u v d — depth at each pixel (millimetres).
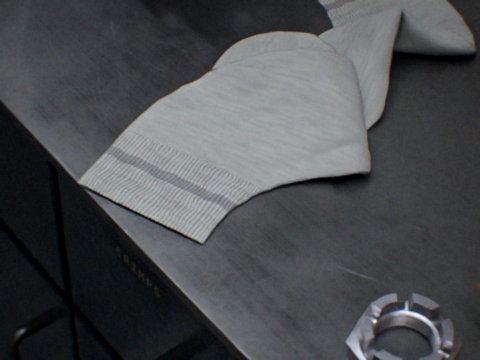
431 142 583
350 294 510
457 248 532
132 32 639
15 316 874
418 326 492
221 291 508
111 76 611
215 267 518
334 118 567
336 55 589
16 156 693
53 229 697
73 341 777
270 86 585
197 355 596
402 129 590
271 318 499
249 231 535
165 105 591
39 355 868
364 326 474
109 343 709
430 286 514
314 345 489
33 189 694
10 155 702
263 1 665
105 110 592
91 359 757
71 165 562
